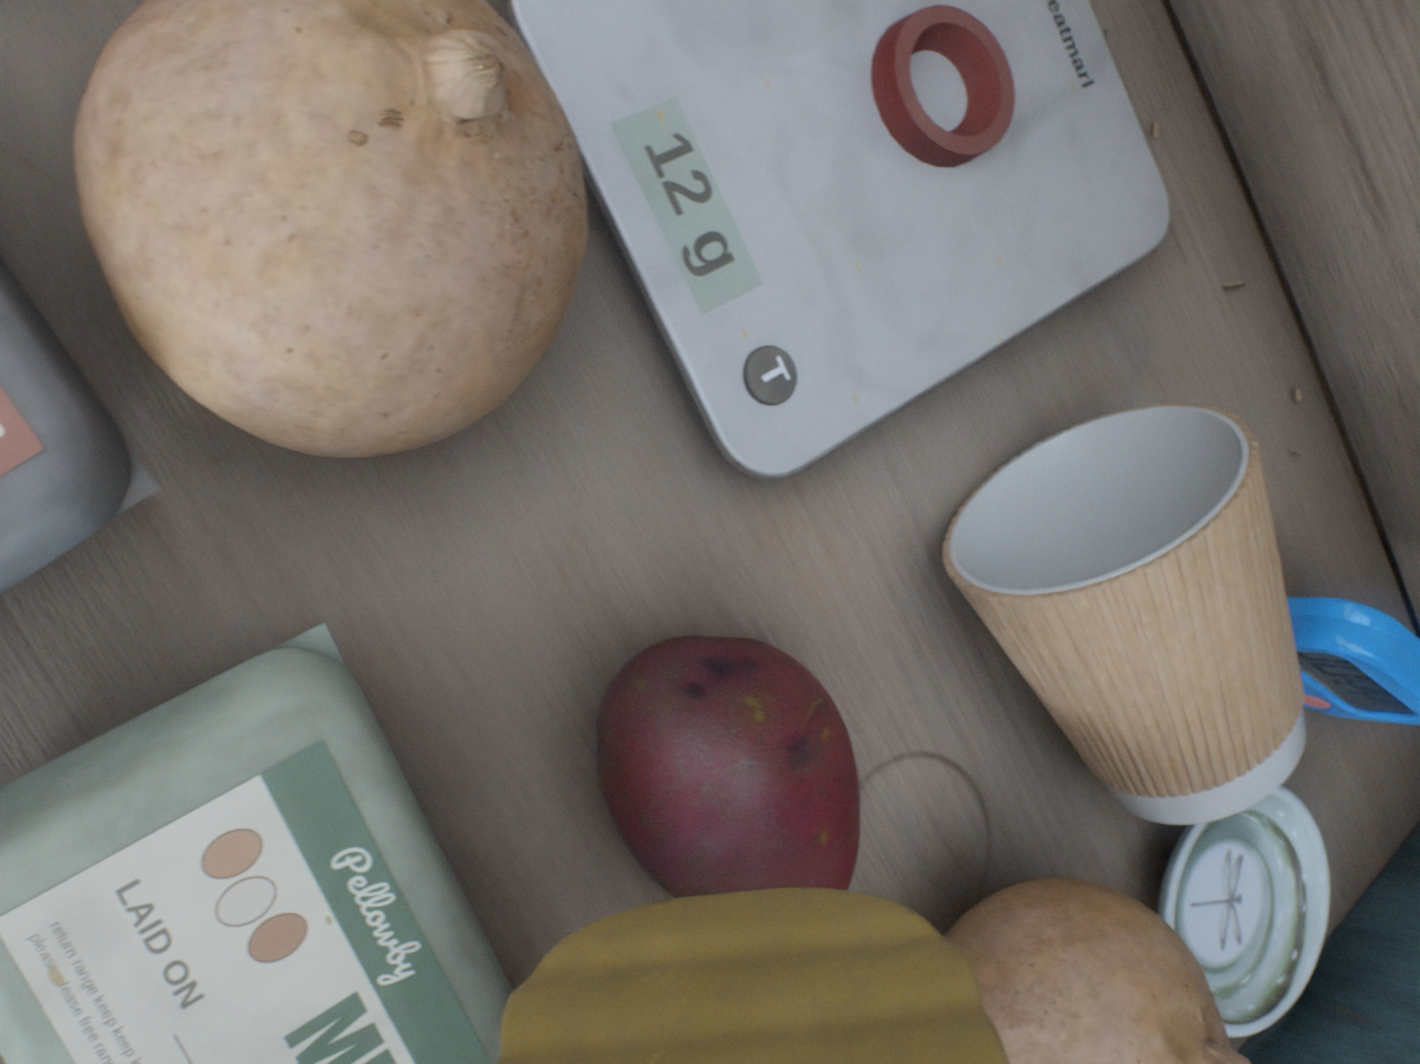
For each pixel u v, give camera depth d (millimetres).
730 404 368
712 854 308
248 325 243
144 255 239
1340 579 533
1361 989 483
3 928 226
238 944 247
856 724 406
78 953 233
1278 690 384
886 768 411
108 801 239
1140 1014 340
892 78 391
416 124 245
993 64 410
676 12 366
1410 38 429
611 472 369
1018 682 440
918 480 423
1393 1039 453
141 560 305
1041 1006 340
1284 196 503
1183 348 490
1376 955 495
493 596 349
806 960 240
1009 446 443
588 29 352
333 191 238
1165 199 464
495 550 350
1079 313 463
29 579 293
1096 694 378
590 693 362
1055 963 348
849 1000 227
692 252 364
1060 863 446
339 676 282
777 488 396
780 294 379
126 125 236
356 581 331
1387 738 545
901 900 412
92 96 244
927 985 228
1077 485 440
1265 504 367
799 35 387
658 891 369
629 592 369
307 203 237
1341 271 500
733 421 369
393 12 251
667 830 309
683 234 363
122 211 238
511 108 263
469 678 345
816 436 382
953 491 430
